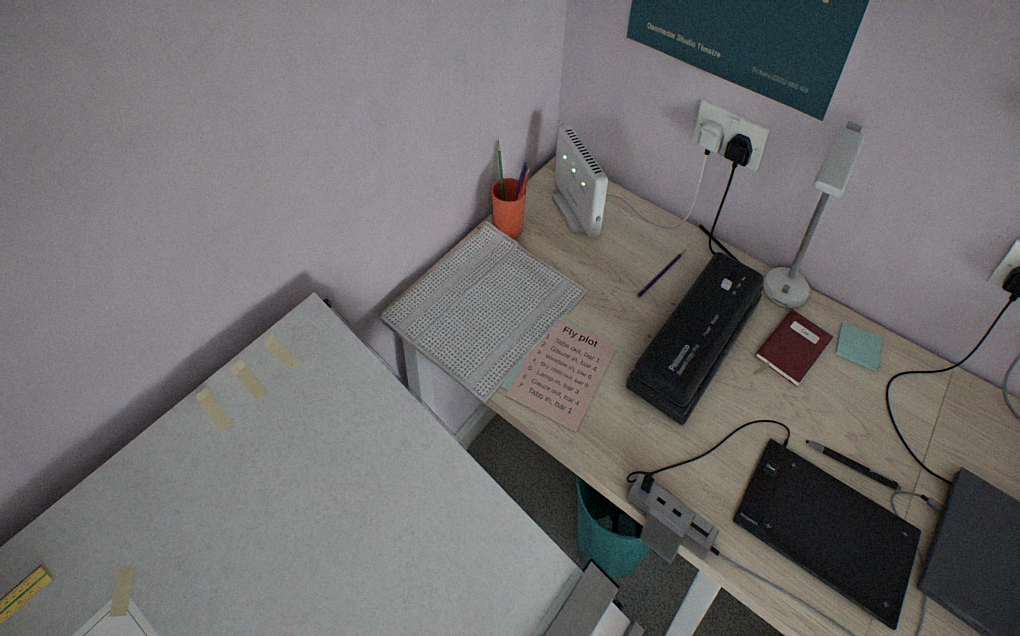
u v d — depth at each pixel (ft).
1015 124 3.143
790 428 3.611
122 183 2.458
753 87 3.912
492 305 4.154
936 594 2.959
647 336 4.022
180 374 3.079
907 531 3.193
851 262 4.083
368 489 2.895
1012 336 3.659
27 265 2.298
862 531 3.193
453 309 4.128
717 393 3.756
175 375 3.056
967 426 3.629
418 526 2.863
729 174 4.346
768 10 3.623
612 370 3.853
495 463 6.213
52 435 2.657
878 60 3.397
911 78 3.338
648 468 3.446
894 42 3.306
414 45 3.447
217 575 2.586
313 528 2.759
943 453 3.517
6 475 2.565
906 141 3.508
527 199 4.842
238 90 2.699
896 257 3.873
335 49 3.026
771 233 4.363
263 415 2.953
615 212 4.762
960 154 3.366
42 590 2.426
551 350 3.930
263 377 3.043
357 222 3.672
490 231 4.545
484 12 3.809
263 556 2.659
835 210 3.979
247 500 2.754
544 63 4.597
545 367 3.849
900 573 3.061
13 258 2.250
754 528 3.204
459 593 2.761
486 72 4.077
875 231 3.878
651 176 4.791
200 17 2.436
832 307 4.194
